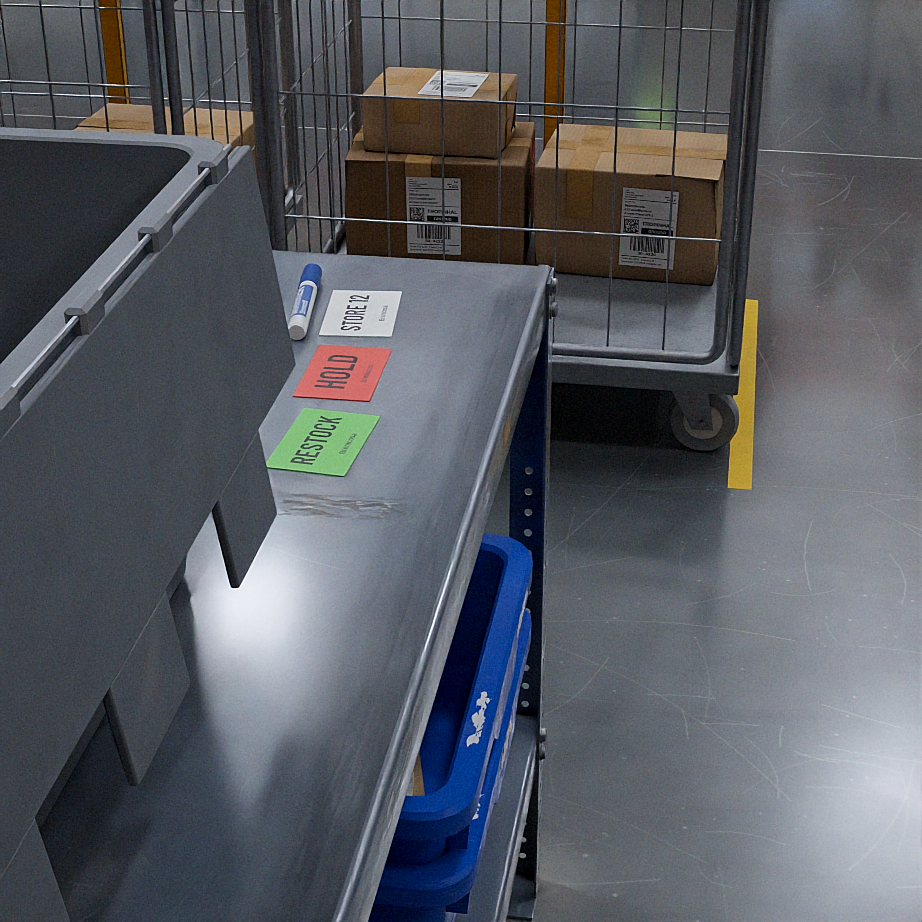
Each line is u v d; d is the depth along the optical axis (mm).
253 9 2620
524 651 1675
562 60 3338
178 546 907
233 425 1000
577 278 3139
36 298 1106
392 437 1331
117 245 895
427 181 3104
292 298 1571
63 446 776
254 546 1026
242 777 971
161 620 879
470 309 1546
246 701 1034
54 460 766
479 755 1411
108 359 829
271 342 1076
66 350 793
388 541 1196
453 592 1160
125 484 843
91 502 803
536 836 1943
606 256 3120
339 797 956
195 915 874
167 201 953
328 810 946
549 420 1706
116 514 830
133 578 847
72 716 772
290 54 3357
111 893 889
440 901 1392
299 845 921
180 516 912
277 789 962
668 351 2779
